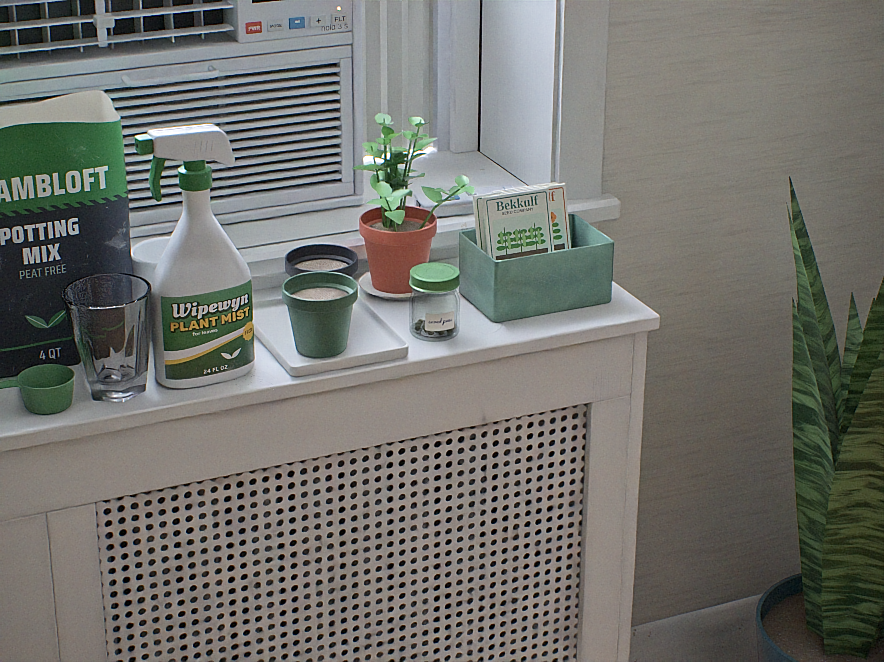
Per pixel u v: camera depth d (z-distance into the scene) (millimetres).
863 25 2353
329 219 2191
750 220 2397
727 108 2314
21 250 1854
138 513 1911
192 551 2033
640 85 2248
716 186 2353
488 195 2087
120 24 2085
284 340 1986
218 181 2151
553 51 2183
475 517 2095
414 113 2391
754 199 2386
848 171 2433
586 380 2071
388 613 2096
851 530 2226
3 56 2036
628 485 2155
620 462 2137
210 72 2062
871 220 2482
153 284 1847
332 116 2175
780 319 2482
